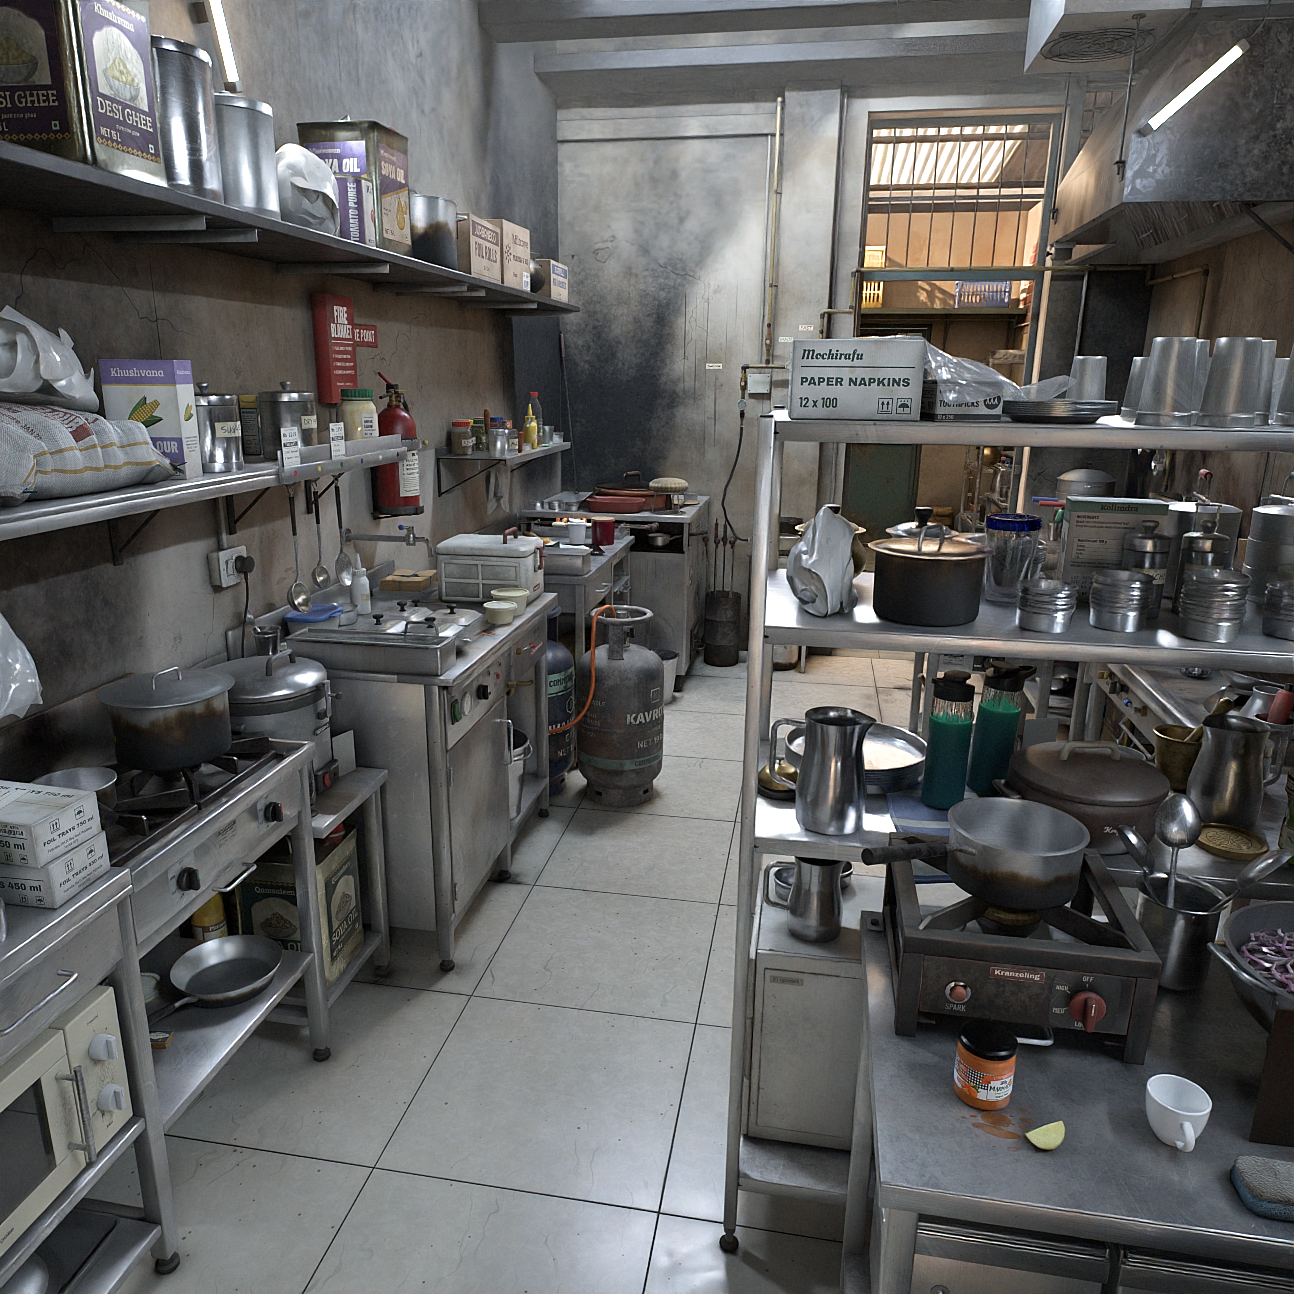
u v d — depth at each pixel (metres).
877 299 8.691
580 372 5.647
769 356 5.272
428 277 3.043
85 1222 1.749
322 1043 2.340
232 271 2.497
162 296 2.239
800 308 5.230
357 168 2.651
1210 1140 1.100
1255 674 2.528
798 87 4.954
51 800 1.495
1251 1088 1.181
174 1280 1.787
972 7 3.829
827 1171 1.829
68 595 2.010
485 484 4.071
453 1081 2.296
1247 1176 1.016
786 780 1.688
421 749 2.547
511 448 3.972
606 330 5.558
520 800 3.302
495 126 4.354
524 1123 2.170
